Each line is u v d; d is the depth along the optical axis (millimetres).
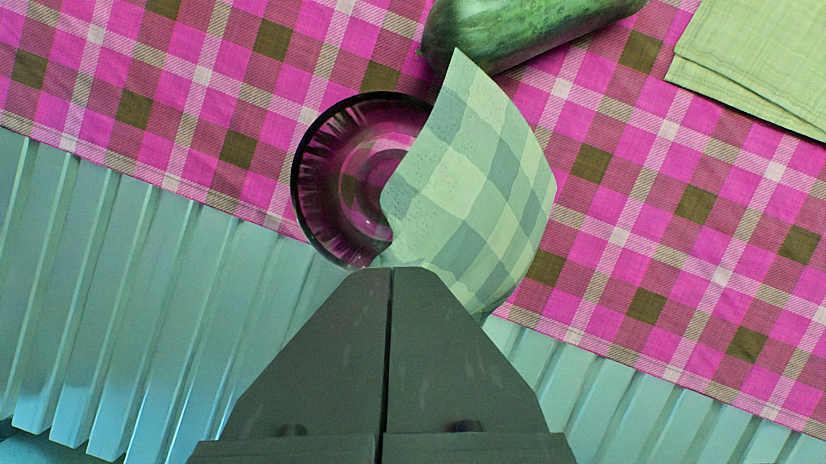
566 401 278
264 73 255
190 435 291
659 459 281
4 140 268
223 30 253
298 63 254
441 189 151
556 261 264
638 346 270
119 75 259
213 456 69
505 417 81
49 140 266
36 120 264
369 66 253
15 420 295
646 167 255
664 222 259
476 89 162
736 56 237
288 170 263
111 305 280
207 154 263
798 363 268
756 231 257
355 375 93
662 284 264
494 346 100
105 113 262
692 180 255
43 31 257
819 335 265
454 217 153
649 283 264
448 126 150
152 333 283
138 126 263
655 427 287
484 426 79
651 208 258
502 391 87
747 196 255
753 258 260
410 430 79
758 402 272
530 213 202
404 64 252
